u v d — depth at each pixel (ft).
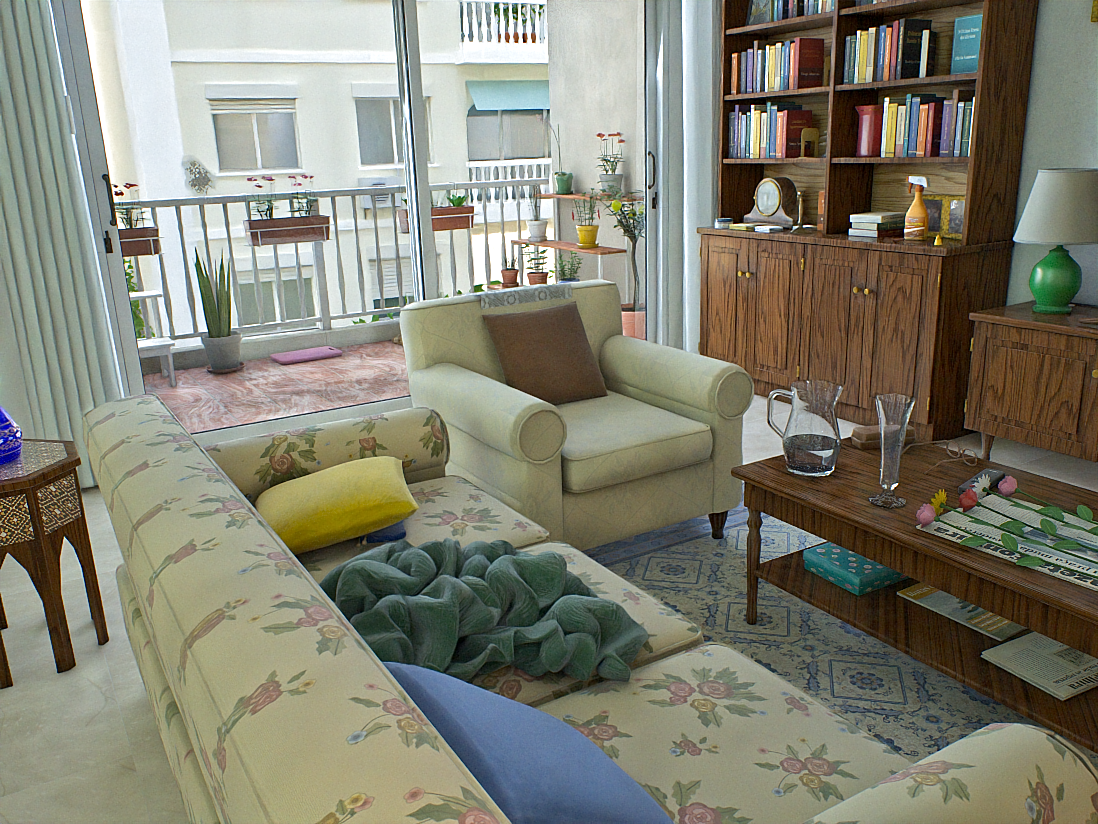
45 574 7.385
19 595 9.019
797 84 13.779
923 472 7.360
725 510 9.457
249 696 3.094
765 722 4.408
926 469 7.423
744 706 4.541
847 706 6.770
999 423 11.237
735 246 14.777
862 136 13.180
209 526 4.417
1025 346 10.787
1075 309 11.213
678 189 16.210
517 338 9.650
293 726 2.880
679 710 4.514
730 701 4.585
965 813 3.075
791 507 7.215
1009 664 6.210
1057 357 10.465
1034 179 11.875
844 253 12.926
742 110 14.916
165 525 4.529
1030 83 11.699
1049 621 5.502
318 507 6.345
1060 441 10.615
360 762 2.676
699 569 9.010
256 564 3.953
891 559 6.451
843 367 13.306
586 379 9.846
